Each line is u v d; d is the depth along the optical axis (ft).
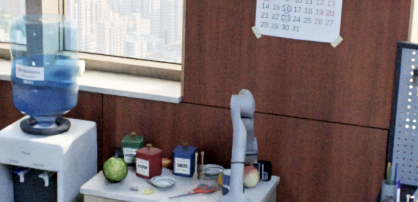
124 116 14.152
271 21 13.069
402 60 12.483
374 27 12.668
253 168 13.115
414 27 12.743
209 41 13.436
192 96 13.733
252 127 12.487
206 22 13.377
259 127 13.536
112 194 12.844
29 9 14.518
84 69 14.874
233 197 11.353
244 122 12.424
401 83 12.564
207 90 13.637
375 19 12.637
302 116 13.297
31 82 13.059
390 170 12.204
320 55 12.992
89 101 14.273
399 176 12.899
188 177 13.404
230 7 13.212
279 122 13.424
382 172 13.148
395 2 12.500
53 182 13.717
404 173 12.866
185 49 13.580
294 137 13.412
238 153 11.466
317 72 13.067
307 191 13.562
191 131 13.878
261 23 13.126
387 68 12.756
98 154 14.458
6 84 14.638
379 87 12.855
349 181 13.329
